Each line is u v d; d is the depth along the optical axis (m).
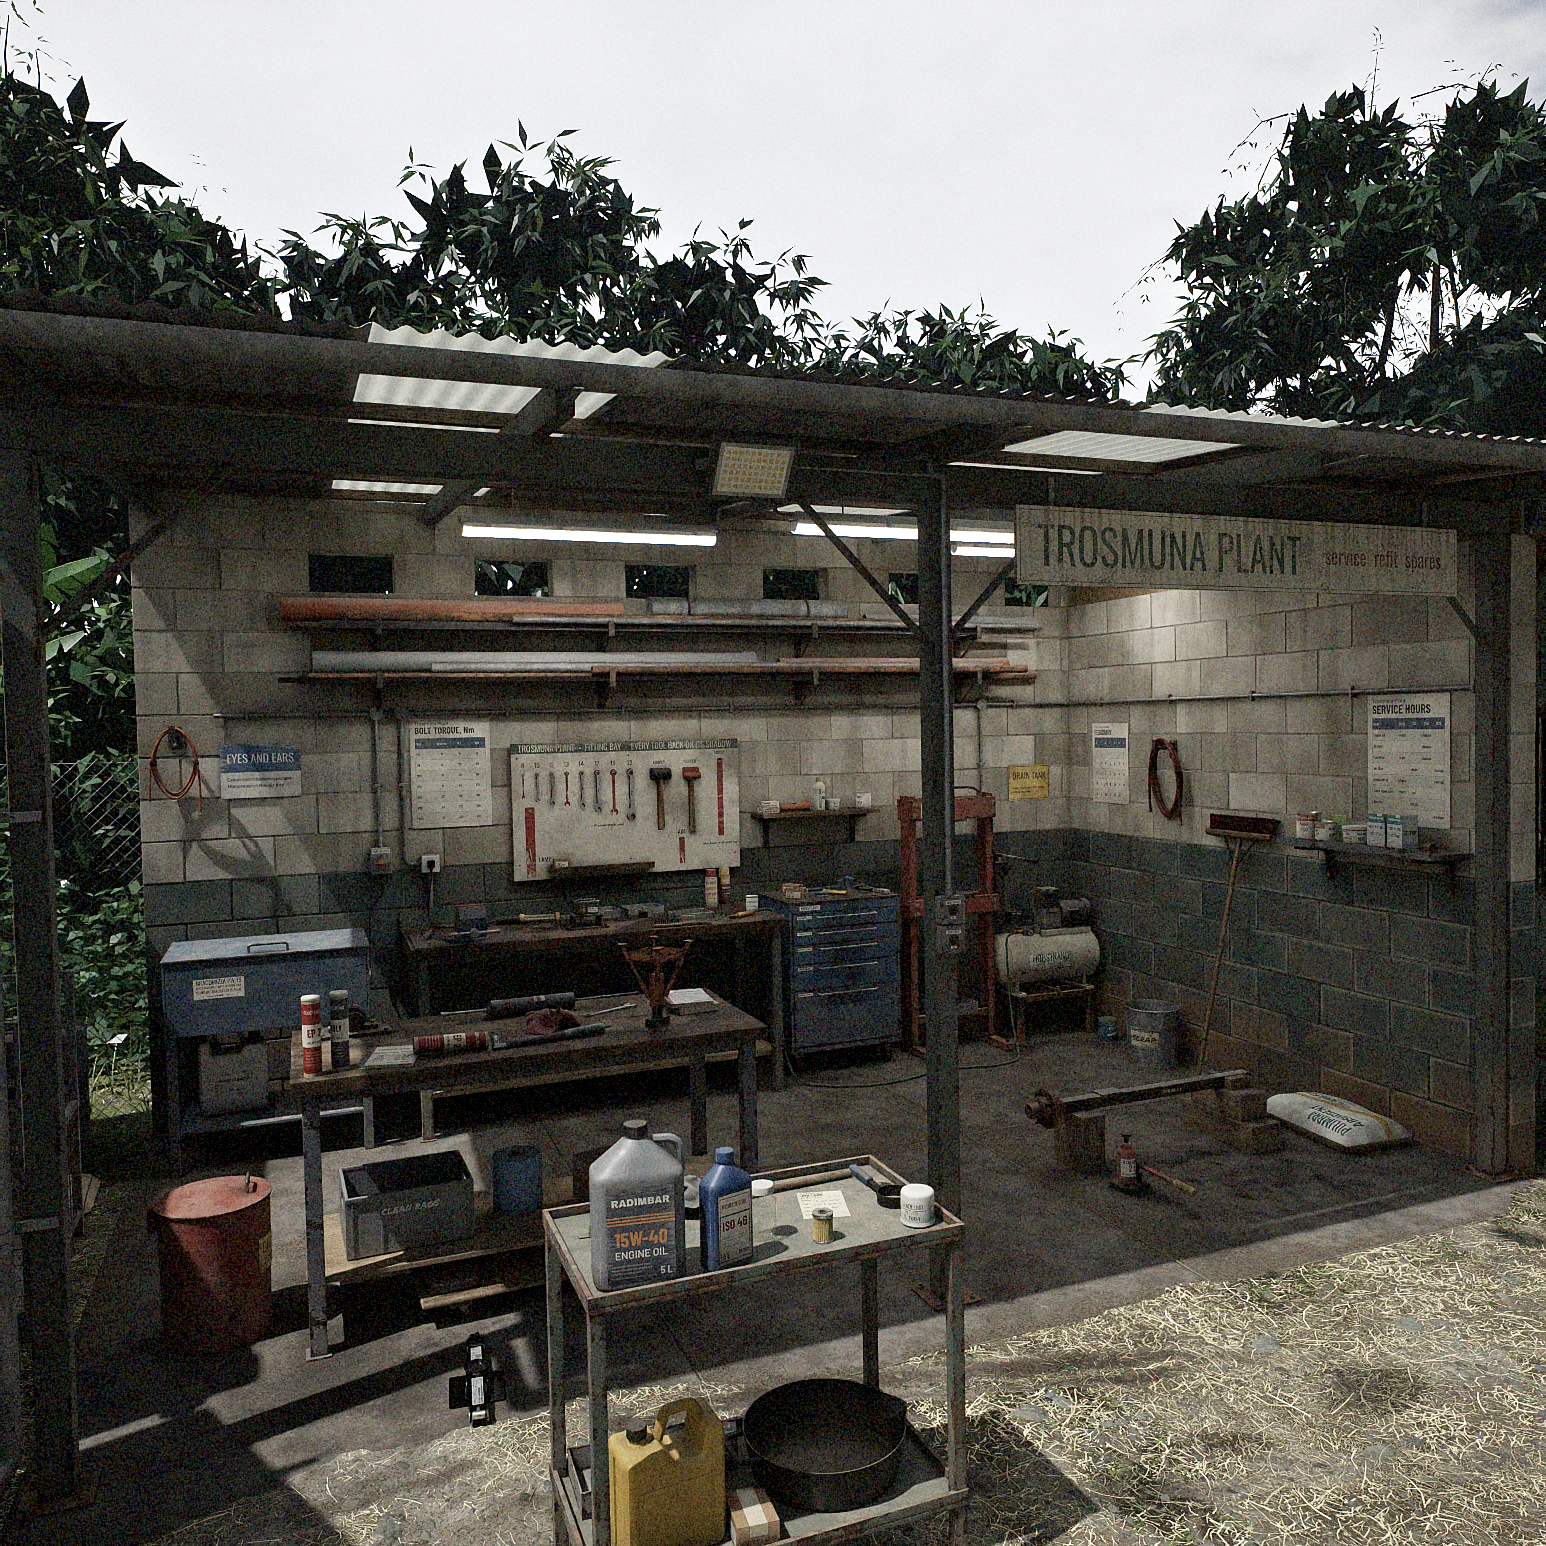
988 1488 2.959
